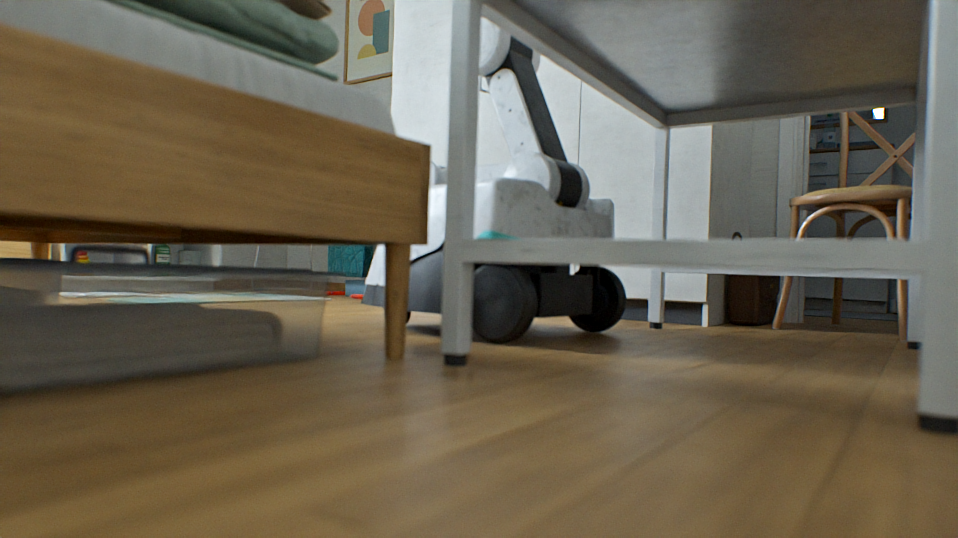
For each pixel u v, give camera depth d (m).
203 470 0.500
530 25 1.249
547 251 0.984
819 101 1.748
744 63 1.491
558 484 0.494
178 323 0.933
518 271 1.396
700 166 2.141
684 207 2.171
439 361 1.132
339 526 0.401
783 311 2.107
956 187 0.701
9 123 0.636
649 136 2.247
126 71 0.726
